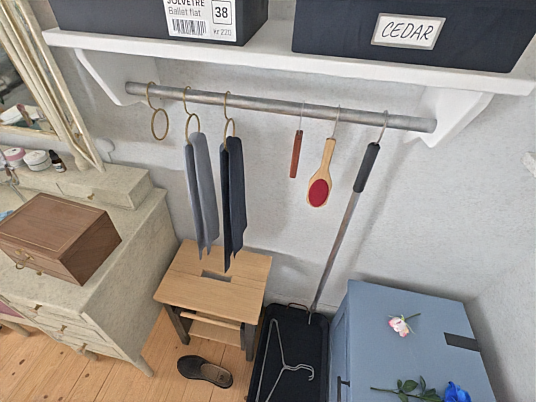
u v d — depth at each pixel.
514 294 0.863
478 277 0.955
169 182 0.971
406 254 0.956
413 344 0.875
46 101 0.732
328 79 0.619
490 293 0.963
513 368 0.822
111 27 0.420
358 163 0.750
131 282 0.875
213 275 1.368
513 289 0.870
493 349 0.908
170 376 1.195
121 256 0.768
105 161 0.970
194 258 1.061
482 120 0.607
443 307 0.969
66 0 0.406
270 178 0.856
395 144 0.690
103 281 0.710
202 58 0.402
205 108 0.738
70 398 1.126
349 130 0.691
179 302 0.930
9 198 0.907
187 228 1.140
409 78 0.361
